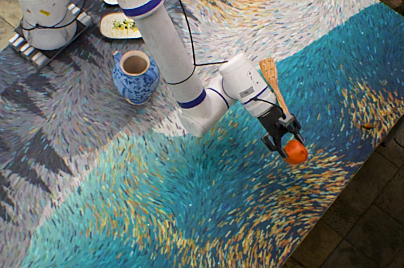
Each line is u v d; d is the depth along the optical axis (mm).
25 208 2304
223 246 2280
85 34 2614
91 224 2291
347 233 3207
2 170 2360
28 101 2480
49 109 2470
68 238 2267
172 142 2435
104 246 2261
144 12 1916
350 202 3273
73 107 2477
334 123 2497
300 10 2708
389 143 3418
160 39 1998
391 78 2592
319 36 2659
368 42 2657
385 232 3216
